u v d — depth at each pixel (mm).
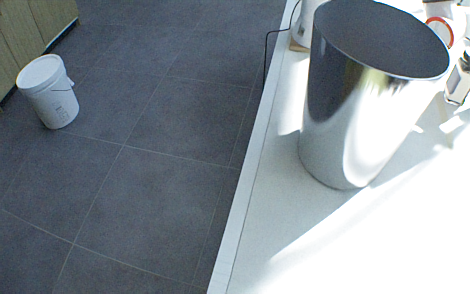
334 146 494
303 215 554
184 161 1553
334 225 539
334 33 525
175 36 2273
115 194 1436
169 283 1176
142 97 1853
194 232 1318
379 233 523
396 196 569
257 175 610
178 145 1617
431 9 502
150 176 1500
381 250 502
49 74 1491
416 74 490
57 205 1392
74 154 1590
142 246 1275
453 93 703
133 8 2626
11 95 1928
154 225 1338
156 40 2249
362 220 542
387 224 533
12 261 1186
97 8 2698
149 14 2527
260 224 545
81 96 1884
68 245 1264
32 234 1285
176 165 1538
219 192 1441
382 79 350
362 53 561
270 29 2310
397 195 571
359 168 513
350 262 493
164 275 1197
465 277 446
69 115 1705
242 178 610
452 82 697
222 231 1320
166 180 1485
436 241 501
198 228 1329
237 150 1590
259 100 1814
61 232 1302
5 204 1381
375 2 476
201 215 1368
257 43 2187
